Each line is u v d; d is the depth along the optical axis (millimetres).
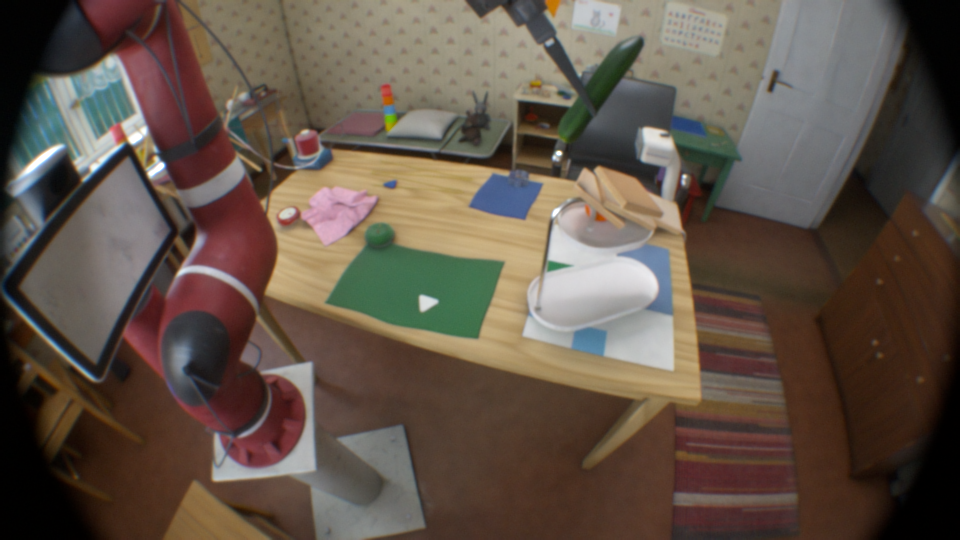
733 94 1922
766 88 1630
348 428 1259
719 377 1363
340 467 794
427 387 1400
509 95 2475
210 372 356
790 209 2087
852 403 1040
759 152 1926
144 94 290
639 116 1504
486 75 2414
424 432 1261
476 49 2293
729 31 1663
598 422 1275
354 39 2449
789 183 1977
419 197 1020
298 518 983
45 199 176
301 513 999
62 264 200
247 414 482
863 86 1316
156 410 1198
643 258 827
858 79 1308
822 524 792
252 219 467
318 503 1025
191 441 1129
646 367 621
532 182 1068
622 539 945
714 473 1065
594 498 1063
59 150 186
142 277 327
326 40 2502
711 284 1771
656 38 1877
